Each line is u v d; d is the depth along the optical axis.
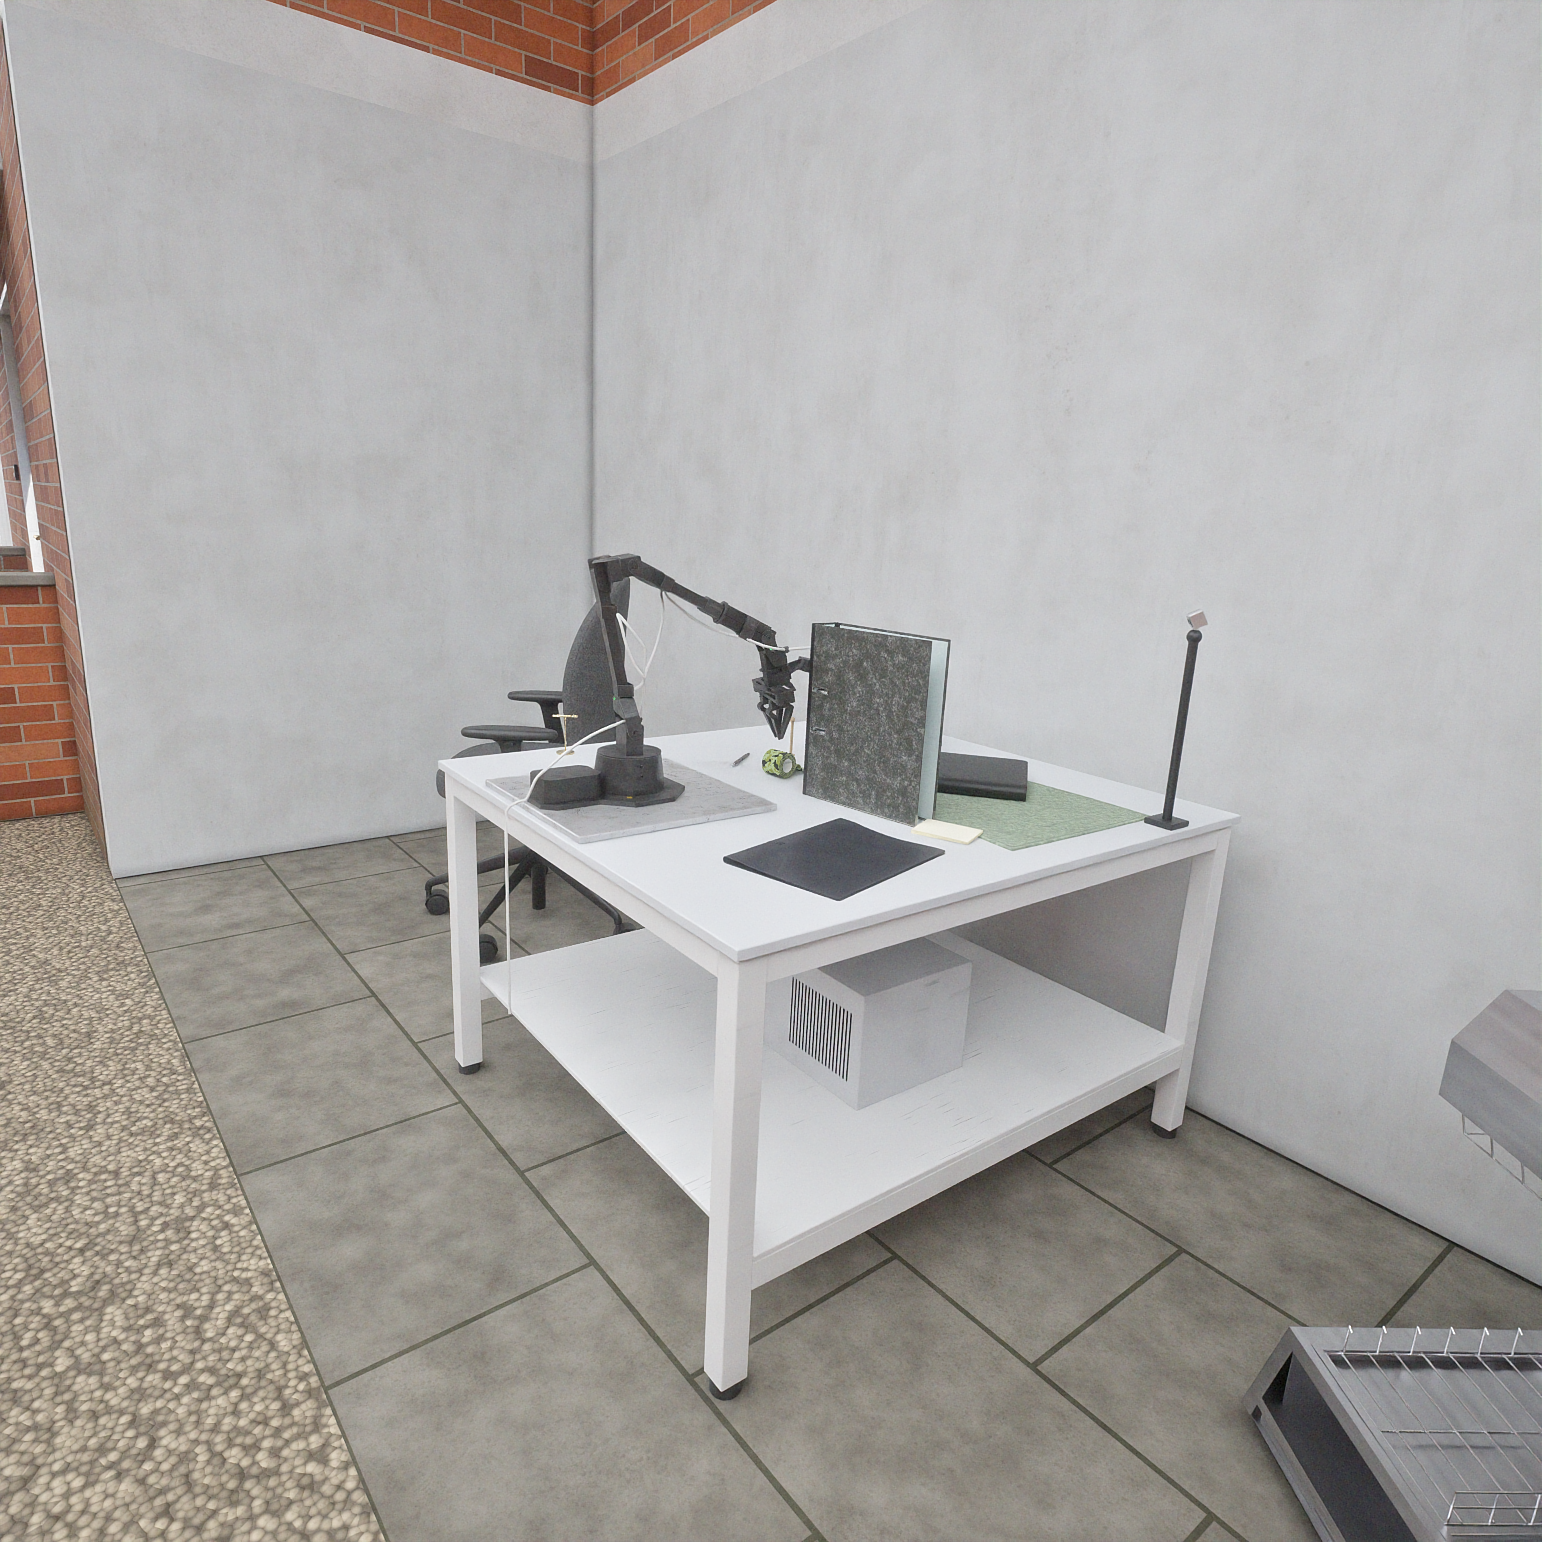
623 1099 1.821
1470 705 1.776
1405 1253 1.870
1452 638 1.785
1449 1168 1.892
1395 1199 1.975
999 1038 2.102
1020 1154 2.110
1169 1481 1.397
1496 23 1.633
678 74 3.337
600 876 1.604
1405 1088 1.936
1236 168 1.978
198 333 3.156
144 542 3.190
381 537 3.637
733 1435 1.435
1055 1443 1.447
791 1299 1.690
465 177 3.544
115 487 3.111
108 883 3.314
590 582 4.201
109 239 2.968
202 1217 1.815
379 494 3.600
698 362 3.441
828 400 2.961
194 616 3.323
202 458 3.237
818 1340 1.608
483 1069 2.331
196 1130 2.060
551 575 4.084
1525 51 1.608
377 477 3.583
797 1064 1.949
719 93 3.183
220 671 3.407
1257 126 1.938
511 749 2.754
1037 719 2.510
